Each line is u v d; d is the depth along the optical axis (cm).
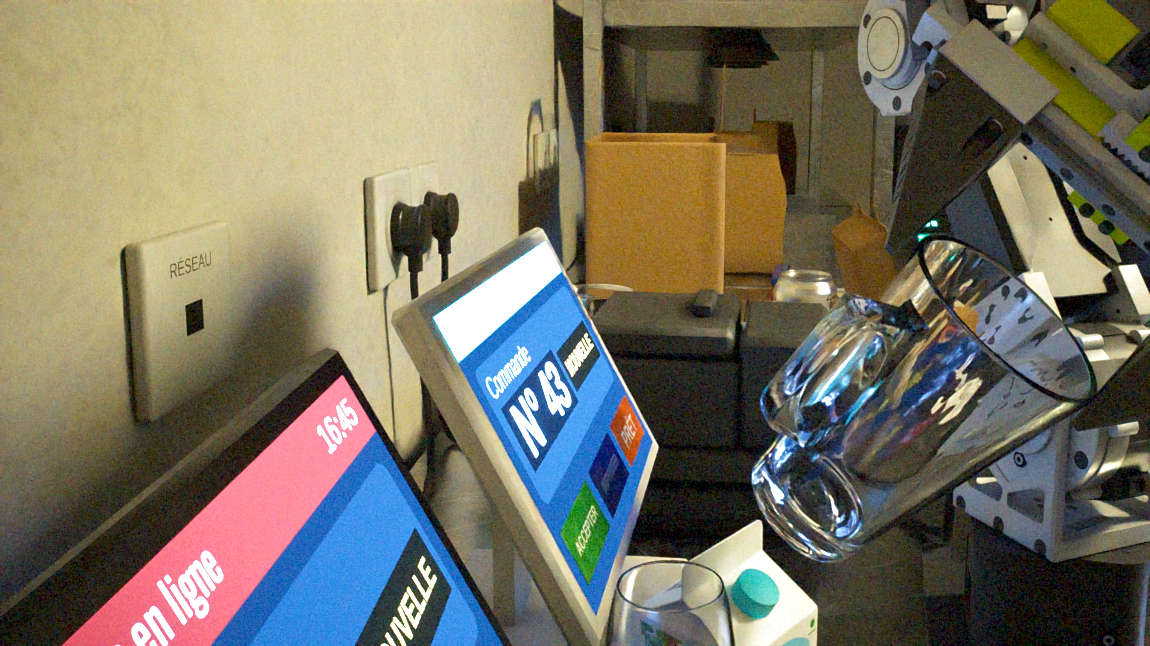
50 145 39.4
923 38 41.5
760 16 159.3
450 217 85.9
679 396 79.2
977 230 55.0
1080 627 52.5
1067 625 52.6
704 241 130.0
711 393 78.9
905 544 70.5
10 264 37.3
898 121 316.9
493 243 118.7
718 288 130.8
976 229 55.1
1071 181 39.2
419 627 32.5
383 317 79.4
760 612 42.9
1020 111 37.7
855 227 116.1
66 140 40.3
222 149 53.1
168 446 48.3
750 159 168.4
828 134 318.3
